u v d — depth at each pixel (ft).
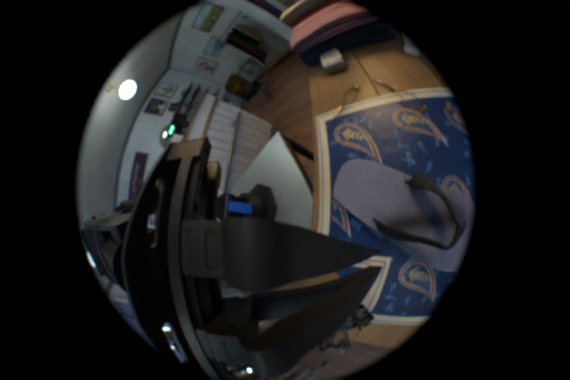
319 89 0.754
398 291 0.246
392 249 0.351
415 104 0.253
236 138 3.906
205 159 0.179
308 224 1.085
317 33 0.415
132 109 3.270
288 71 5.306
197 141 0.167
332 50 0.539
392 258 0.338
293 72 4.947
